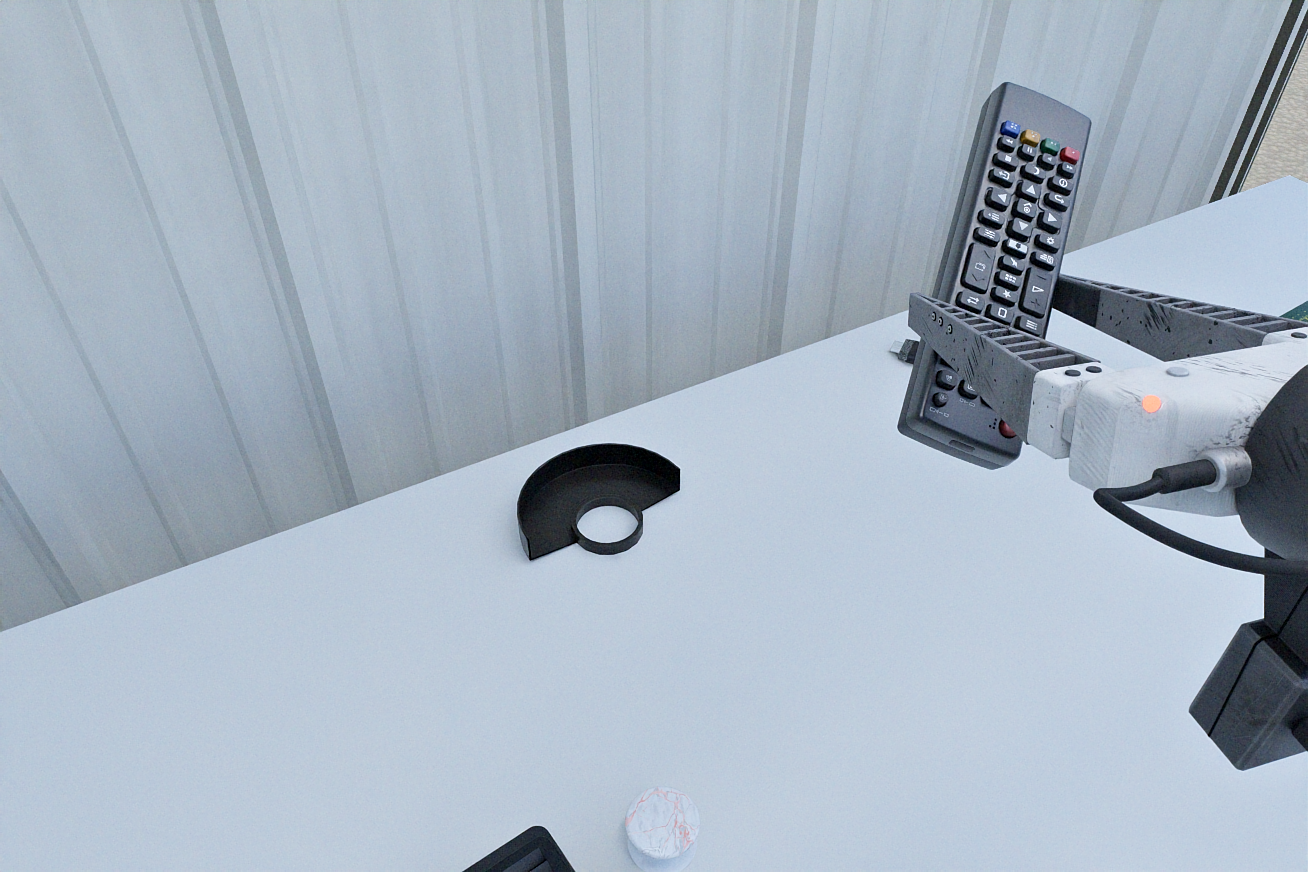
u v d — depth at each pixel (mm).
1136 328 358
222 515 816
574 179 772
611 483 725
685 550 680
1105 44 1024
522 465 745
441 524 698
